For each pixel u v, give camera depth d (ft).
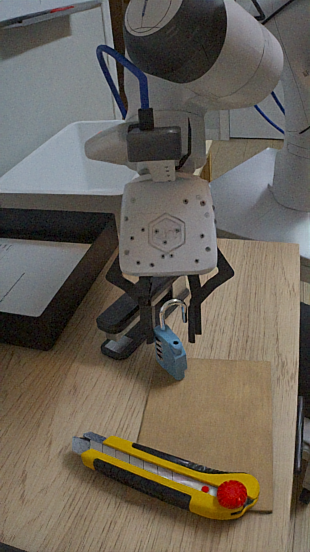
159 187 1.579
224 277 1.619
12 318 1.752
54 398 1.615
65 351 1.810
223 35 1.196
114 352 1.748
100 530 1.198
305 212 2.851
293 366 1.643
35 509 1.260
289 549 3.253
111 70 5.191
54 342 1.835
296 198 2.855
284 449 1.364
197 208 1.566
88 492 1.301
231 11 1.207
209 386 1.589
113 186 4.388
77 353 1.796
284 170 2.881
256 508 1.201
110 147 1.463
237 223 2.800
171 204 1.570
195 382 1.609
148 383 1.642
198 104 1.573
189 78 1.300
